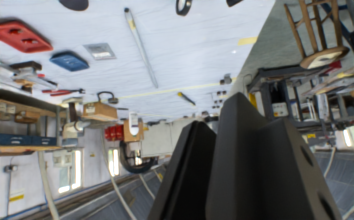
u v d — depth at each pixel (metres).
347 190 7.903
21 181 3.349
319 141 2.893
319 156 10.569
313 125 3.011
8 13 0.480
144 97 1.323
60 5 0.470
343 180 8.359
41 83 0.831
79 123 1.116
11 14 0.484
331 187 8.741
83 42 0.627
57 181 4.156
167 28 0.604
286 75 2.910
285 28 1.931
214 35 0.670
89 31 0.577
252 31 0.669
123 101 1.363
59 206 4.126
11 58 0.675
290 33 2.034
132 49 0.703
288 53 2.510
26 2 0.453
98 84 0.999
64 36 0.587
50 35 0.575
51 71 0.800
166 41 0.676
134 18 0.543
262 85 3.267
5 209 3.045
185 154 0.052
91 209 4.376
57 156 3.766
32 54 0.664
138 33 0.613
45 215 3.748
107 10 0.502
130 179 7.970
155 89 1.181
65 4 0.441
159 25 0.585
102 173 6.060
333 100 5.195
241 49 0.791
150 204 7.398
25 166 3.455
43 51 0.617
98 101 1.296
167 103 1.557
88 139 5.529
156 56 0.775
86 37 0.603
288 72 2.855
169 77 1.013
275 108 3.077
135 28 0.569
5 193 3.070
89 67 0.759
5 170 3.081
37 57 0.685
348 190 7.851
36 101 3.322
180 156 0.050
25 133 3.533
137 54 0.743
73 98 1.142
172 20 0.569
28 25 0.526
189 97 1.448
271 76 2.885
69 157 3.939
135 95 1.256
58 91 1.000
